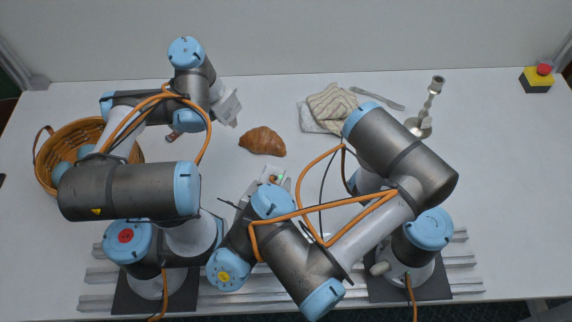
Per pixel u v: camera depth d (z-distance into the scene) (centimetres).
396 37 114.4
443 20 110.0
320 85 121.9
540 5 107.1
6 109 178.6
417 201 49.5
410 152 51.4
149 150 107.8
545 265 88.8
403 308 154.8
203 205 98.0
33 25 105.3
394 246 77.0
